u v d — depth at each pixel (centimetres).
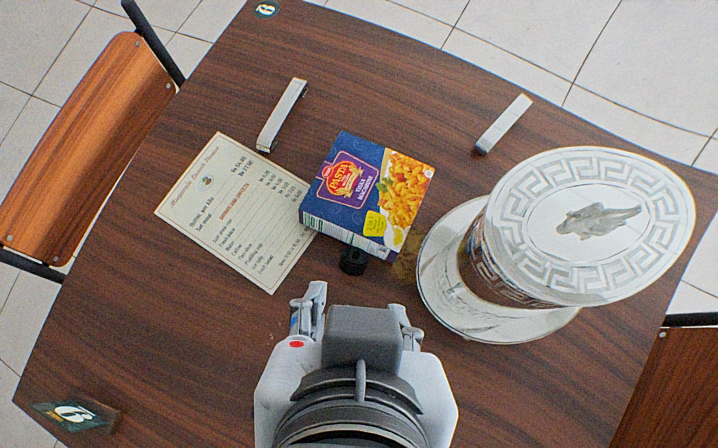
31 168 47.7
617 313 44.4
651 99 116.3
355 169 45.1
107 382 51.0
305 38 51.6
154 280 51.2
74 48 143.3
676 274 43.8
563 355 45.0
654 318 43.8
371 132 49.5
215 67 52.8
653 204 27.7
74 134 50.7
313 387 14.7
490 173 47.5
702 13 116.8
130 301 51.4
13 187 47.0
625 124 116.7
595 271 27.7
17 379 134.2
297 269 49.3
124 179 52.8
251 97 51.7
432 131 48.7
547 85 120.6
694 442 39.5
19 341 135.1
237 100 51.9
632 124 116.4
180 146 52.2
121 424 50.4
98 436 50.6
